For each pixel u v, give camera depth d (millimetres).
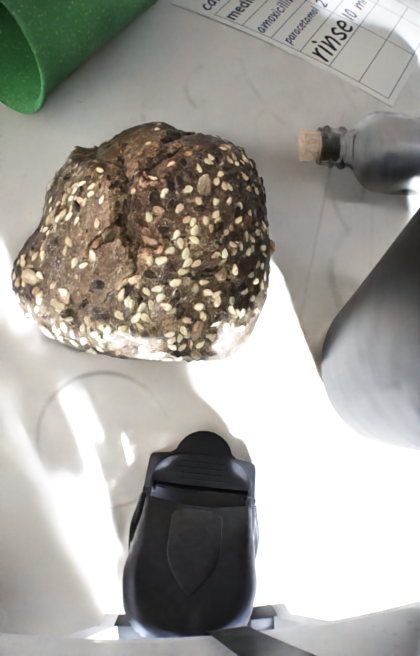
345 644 95
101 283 177
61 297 182
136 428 199
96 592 184
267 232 198
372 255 215
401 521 189
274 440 198
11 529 190
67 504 192
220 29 247
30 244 197
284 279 213
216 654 98
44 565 186
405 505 190
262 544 188
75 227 183
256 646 88
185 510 170
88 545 189
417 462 194
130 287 175
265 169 225
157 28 247
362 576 184
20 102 229
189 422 200
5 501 192
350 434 198
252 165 202
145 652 101
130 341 183
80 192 185
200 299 177
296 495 193
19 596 183
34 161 228
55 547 188
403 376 108
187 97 235
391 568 184
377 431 158
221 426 199
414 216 107
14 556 187
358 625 104
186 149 188
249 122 231
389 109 234
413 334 97
